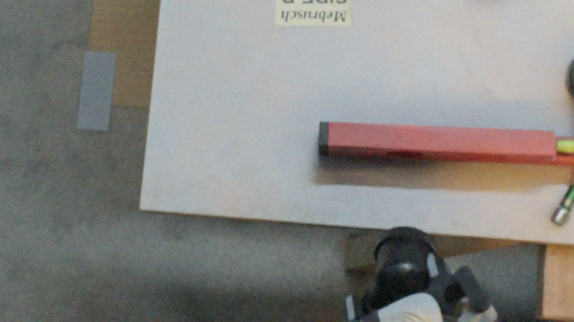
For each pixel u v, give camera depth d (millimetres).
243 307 1863
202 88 1159
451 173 1141
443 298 938
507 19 1161
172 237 1882
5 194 1898
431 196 1138
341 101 1153
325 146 1096
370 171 1143
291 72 1159
